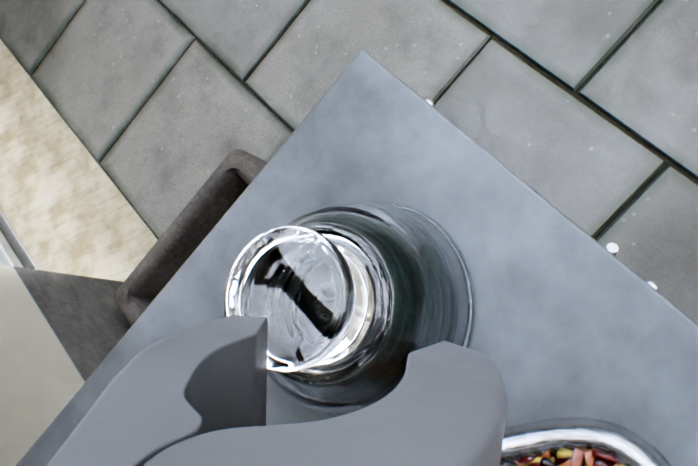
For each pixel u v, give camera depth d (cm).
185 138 153.2
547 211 29.9
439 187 32.4
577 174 113.8
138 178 157.5
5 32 189.1
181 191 151.1
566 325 28.8
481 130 122.6
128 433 12.6
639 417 26.9
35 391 97.8
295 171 36.1
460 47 127.2
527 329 29.4
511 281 30.1
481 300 30.5
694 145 106.6
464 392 15.1
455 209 31.8
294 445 12.5
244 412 18.4
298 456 12.2
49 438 40.6
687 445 26.1
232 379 17.5
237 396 17.9
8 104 183.0
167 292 38.5
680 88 108.9
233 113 148.4
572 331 28.6
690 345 26.6
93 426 12.8
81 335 117.2
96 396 39.5
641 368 27.2
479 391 15.3
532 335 29.3
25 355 102.6
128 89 163.9
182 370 15.1
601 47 115.7
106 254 157.7
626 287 28.0
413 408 14.0
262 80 146.4
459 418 13.7
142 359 15.6
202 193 122.8
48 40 180.3
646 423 26.8
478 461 12.7
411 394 14.6
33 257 168.4
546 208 30.0
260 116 145.0
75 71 173.4
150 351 16.1
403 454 12.4
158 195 153.9
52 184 169.9
